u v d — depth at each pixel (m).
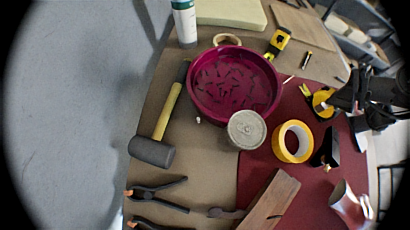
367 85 0.150
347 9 0.887
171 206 0.233
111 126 0.275
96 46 0.193
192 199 0.258
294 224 0.224
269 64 0.320
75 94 0.167
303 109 0.335
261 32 0.458
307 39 0.445
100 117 0.236
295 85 0.365
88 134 0.203
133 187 0.244
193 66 0.321
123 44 0.273
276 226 0.226
